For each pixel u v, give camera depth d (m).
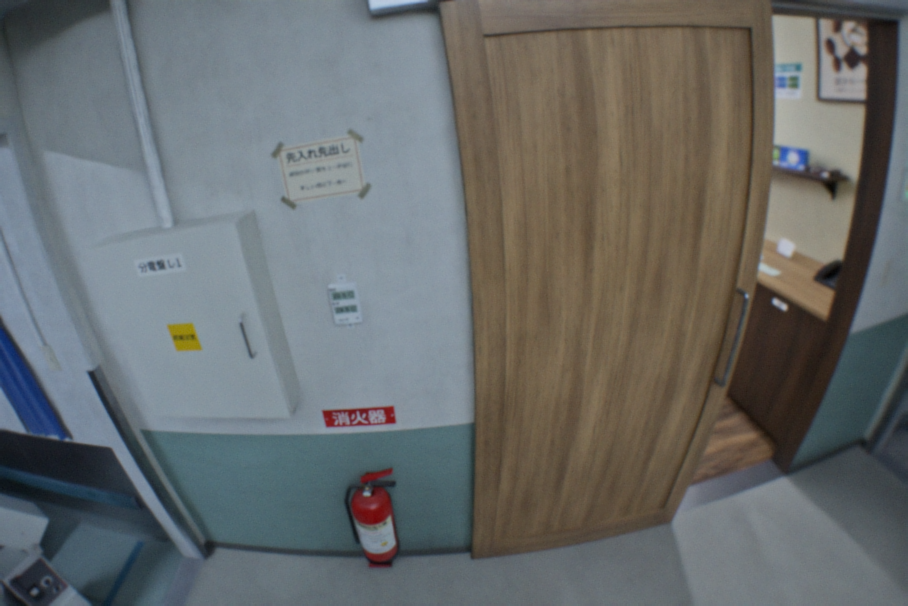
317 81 0.911
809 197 1.416
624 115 0.804
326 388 1.204
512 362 1.058
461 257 1.011
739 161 0.781
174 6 0.881
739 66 0.704
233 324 1.005
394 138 0.935
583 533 1.283
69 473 1.641
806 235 1.464
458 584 1.309
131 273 0.998
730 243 0.854
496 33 0.782
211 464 1.413
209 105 0.960
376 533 1.194
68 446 1.550
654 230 0.881
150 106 0.977
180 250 0.954
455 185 0.953
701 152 0.795
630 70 0.767
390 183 0.972
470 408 1.168
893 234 0.747
